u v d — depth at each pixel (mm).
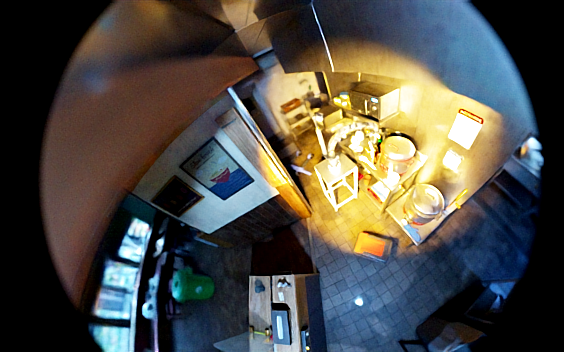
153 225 3216
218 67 282
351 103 1370
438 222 1024
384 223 1688
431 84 322
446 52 188
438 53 216
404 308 918
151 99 107
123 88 71
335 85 1897
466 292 586
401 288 1085
